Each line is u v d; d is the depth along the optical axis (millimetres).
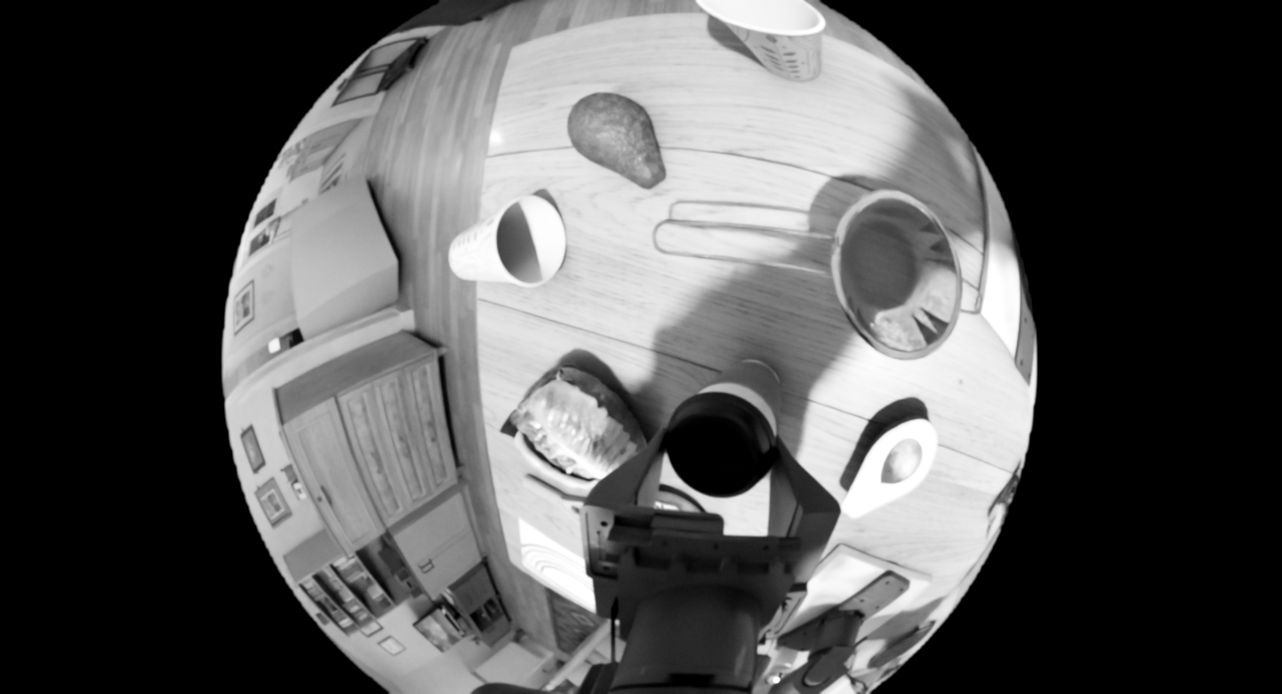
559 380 307
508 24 972
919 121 128
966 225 143
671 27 201
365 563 1674
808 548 140
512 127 316
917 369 210
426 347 1673
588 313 342
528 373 407
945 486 206
